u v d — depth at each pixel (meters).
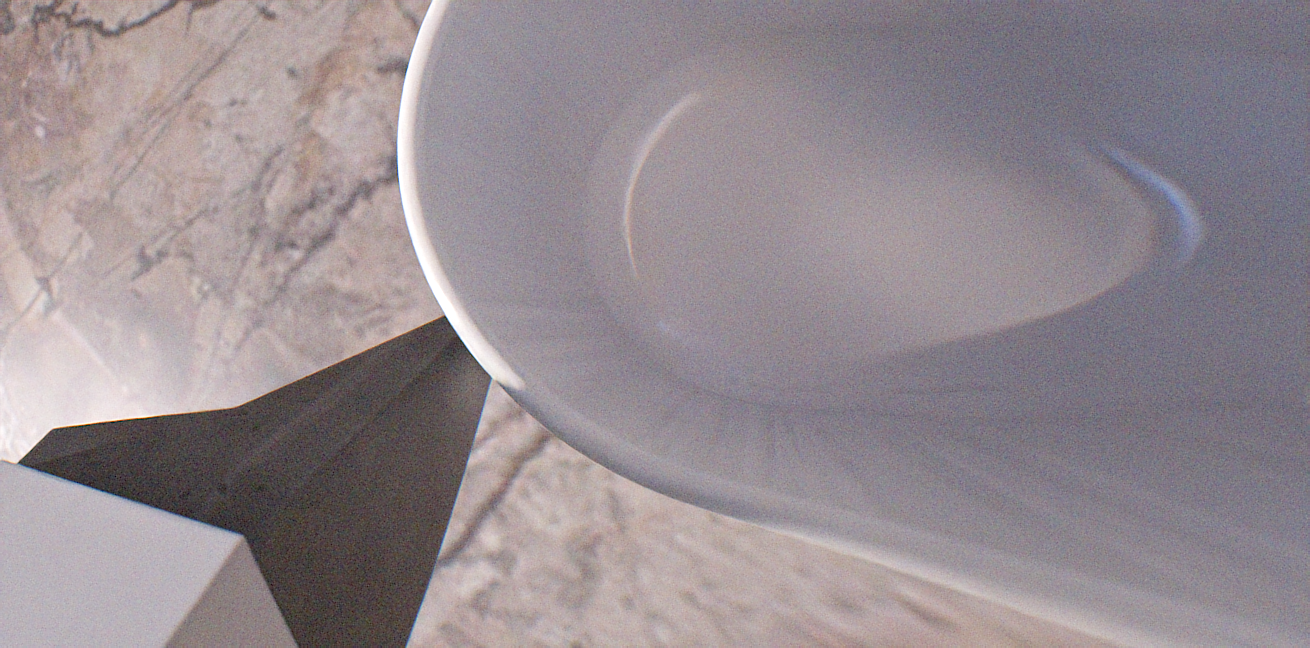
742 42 0.135
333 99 0.211
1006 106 0.121
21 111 0.306
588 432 0.075
